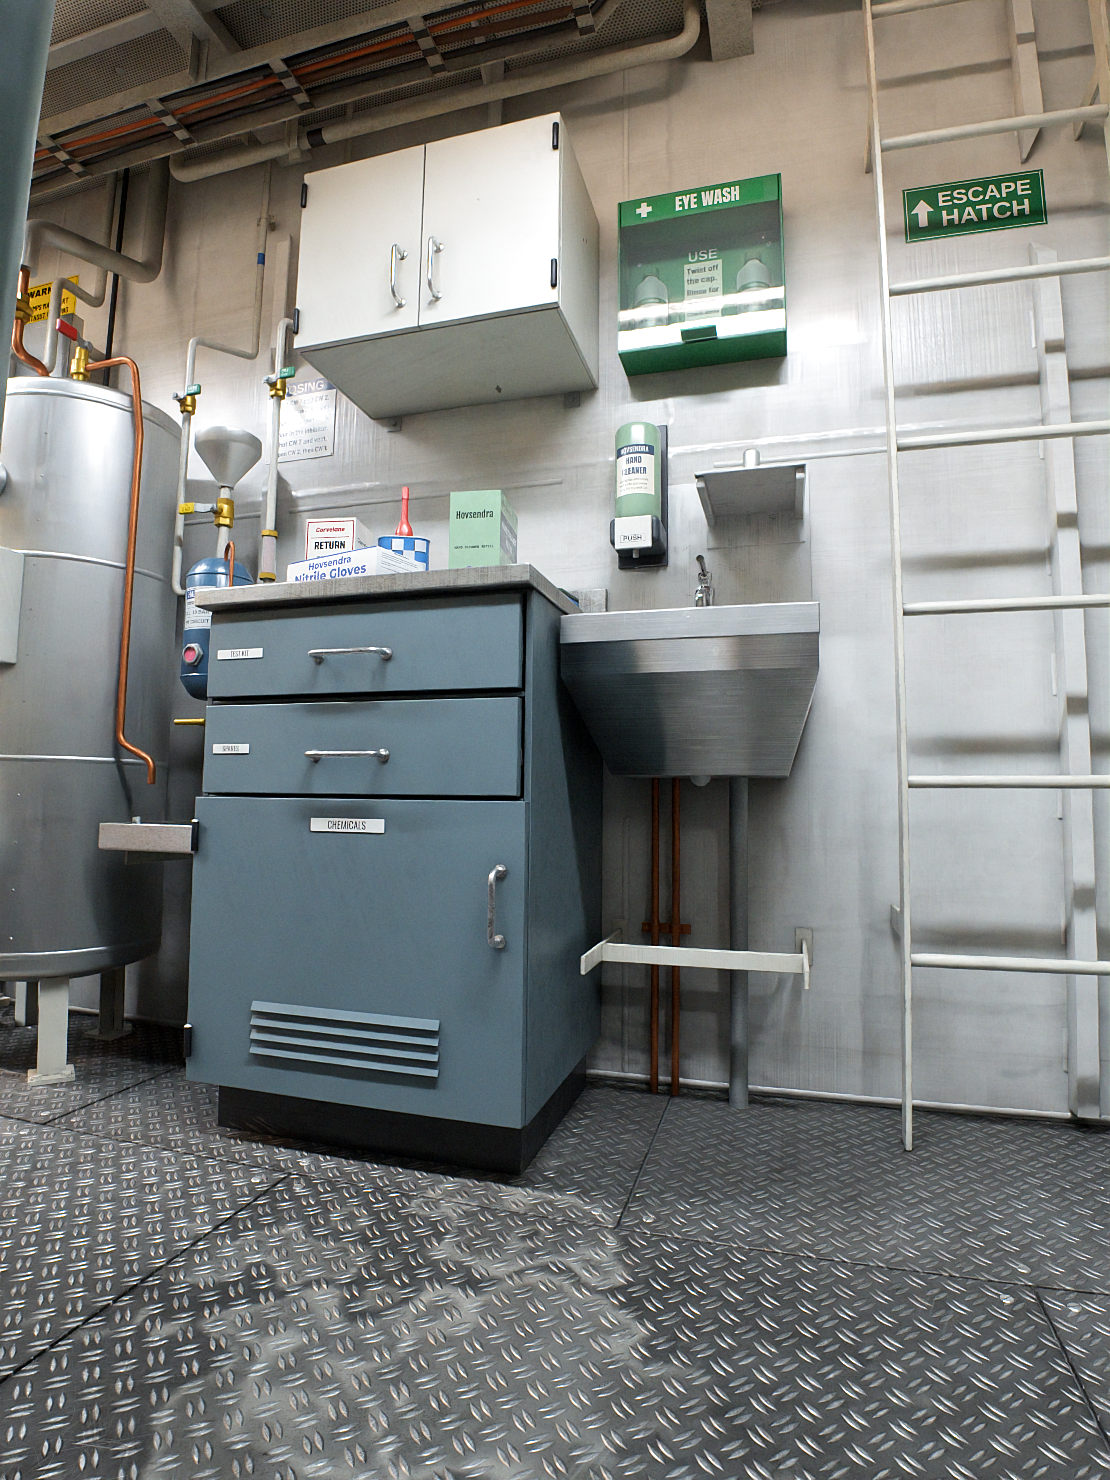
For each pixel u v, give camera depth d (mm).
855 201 1579
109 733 1582
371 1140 1233
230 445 1605
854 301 1563
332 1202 1074
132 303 2106
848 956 1468
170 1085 1496
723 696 1244
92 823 1548
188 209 2080
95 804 1555
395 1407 700
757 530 1573
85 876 1534
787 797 1523
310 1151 1231
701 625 1223
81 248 1797
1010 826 1409
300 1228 1004
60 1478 602
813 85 1623
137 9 1659
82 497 1567
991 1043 1387
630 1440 665
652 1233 1009
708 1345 790
